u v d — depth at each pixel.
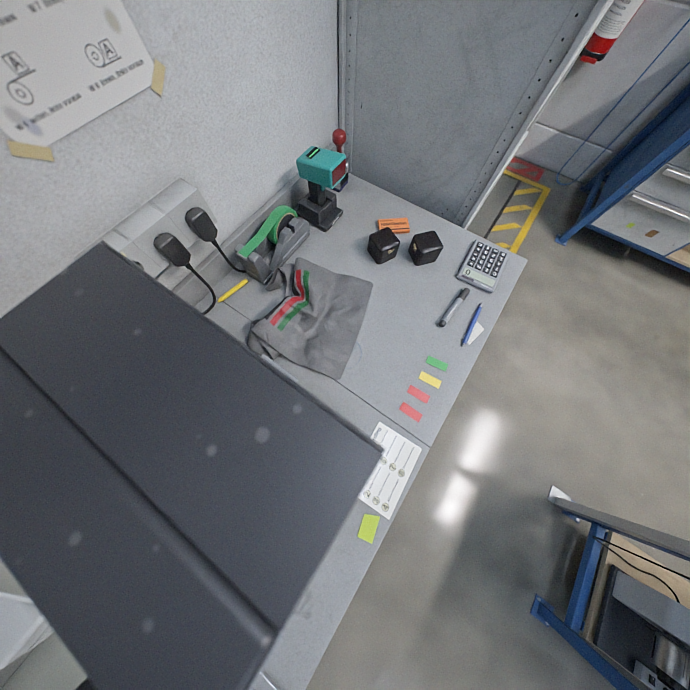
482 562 1.149
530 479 1.270
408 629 1.067
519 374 1.465
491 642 1.053
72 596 0.191
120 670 0.177
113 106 0.329
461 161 0.622
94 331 0.273
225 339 0.270
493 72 0.472
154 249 0.429
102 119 0.329
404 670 1.022
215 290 0.634
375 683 1.009
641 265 1.742
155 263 0.444
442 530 1.193
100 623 0.186
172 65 0.357
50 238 0.350
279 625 0.187
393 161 0.727
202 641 0.182
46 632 0.337
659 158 1.248
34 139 0.291
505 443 1.331
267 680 0.379
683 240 1.429
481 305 0.609
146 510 0.213
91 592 0.192
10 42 0.247
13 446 0.229
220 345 0.267
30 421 0.237
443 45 0.482
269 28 0.435
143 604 0.189
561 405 1.401
